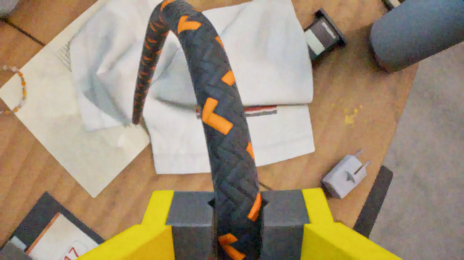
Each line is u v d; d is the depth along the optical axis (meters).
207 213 0.084
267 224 0.079
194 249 0.082
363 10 0.538
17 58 0.442
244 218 0.084
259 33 0.479
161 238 0.078
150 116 0.448
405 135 1.548
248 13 0.478
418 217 1.505
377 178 1.486
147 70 0.221
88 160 0.439
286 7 0.494
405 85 0.532
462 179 1.583
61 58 0.450
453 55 1.682
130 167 0.447
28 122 0.433
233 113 0.086
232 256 0.088
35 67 0.443
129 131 0.452
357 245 0.067
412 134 1.557
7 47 0.441
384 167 1.500
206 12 0.477
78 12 0.463
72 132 0.440
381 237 1.458
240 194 0.083
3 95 0.431
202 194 0.092
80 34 0.444
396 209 1.489
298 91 0.480
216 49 0.094
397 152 1.528
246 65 0.467
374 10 0.542
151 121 0.449
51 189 0.427
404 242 1.475
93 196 0.433
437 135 1.585
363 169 0.455
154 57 0.199
